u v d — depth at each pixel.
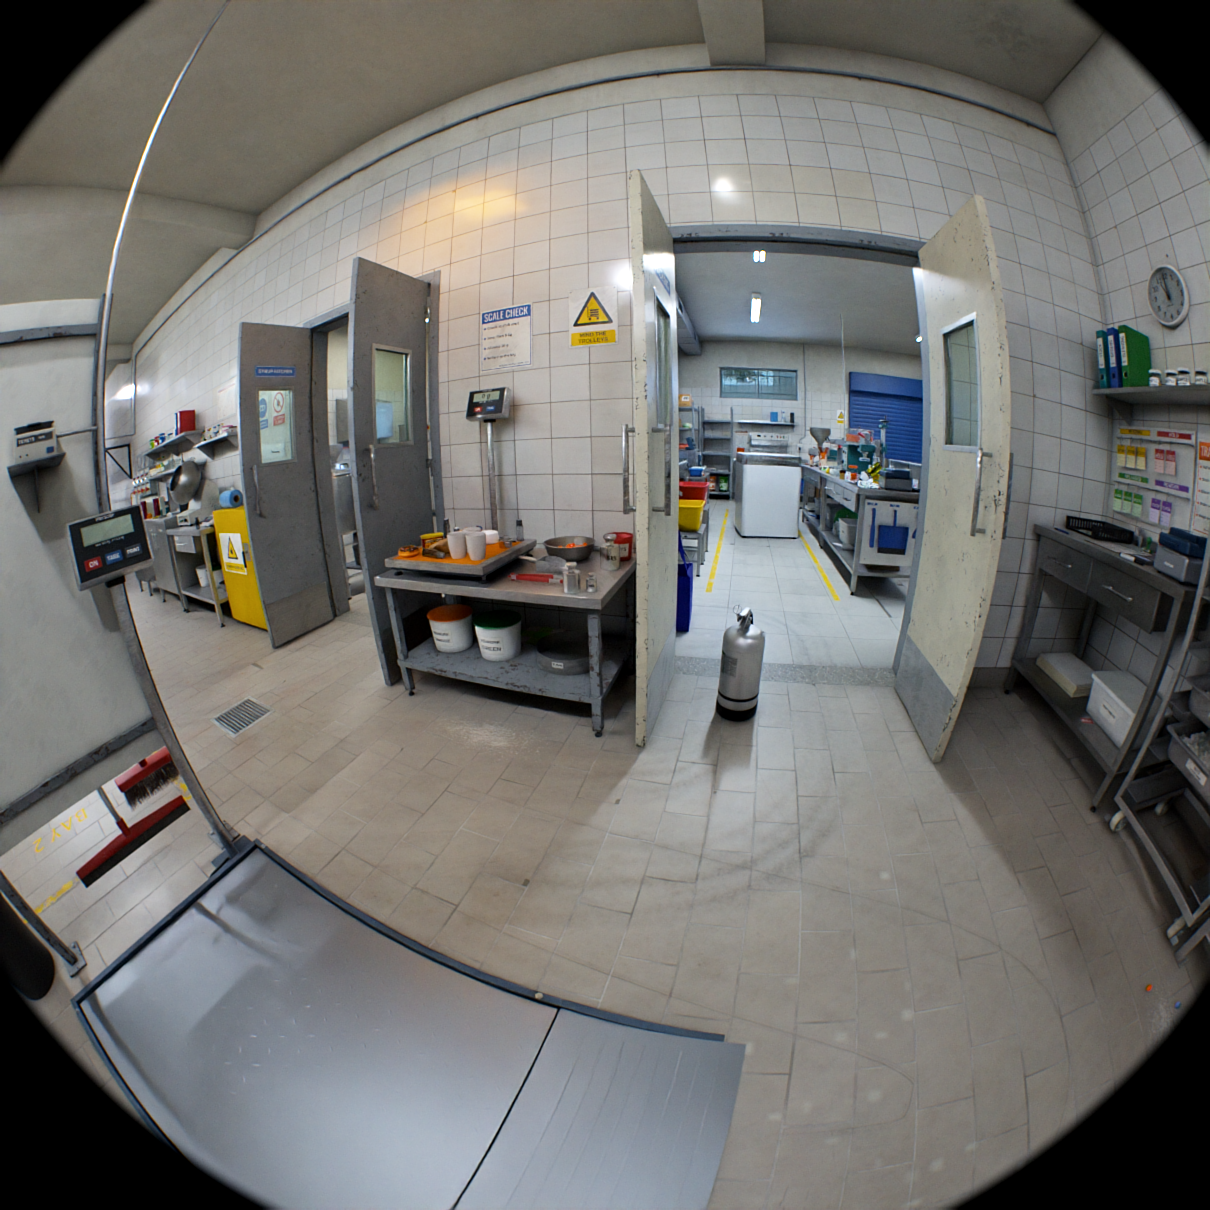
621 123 1.543
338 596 3.014
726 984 0.714
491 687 2.145
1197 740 0.440
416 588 1.778
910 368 7.089
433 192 1.898
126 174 0.820
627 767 1.578
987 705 1.634
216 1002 0.382
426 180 1.883
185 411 2.858
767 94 1.288
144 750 0.739
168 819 0.788
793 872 1.034
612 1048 0.549
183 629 2.565
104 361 0.551
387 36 0.924
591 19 1.070
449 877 1.045
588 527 2.192
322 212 2.114
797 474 4.997
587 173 1.685
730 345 8.064
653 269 1.341
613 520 2.148
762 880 1.025
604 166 1.652
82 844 0.569
